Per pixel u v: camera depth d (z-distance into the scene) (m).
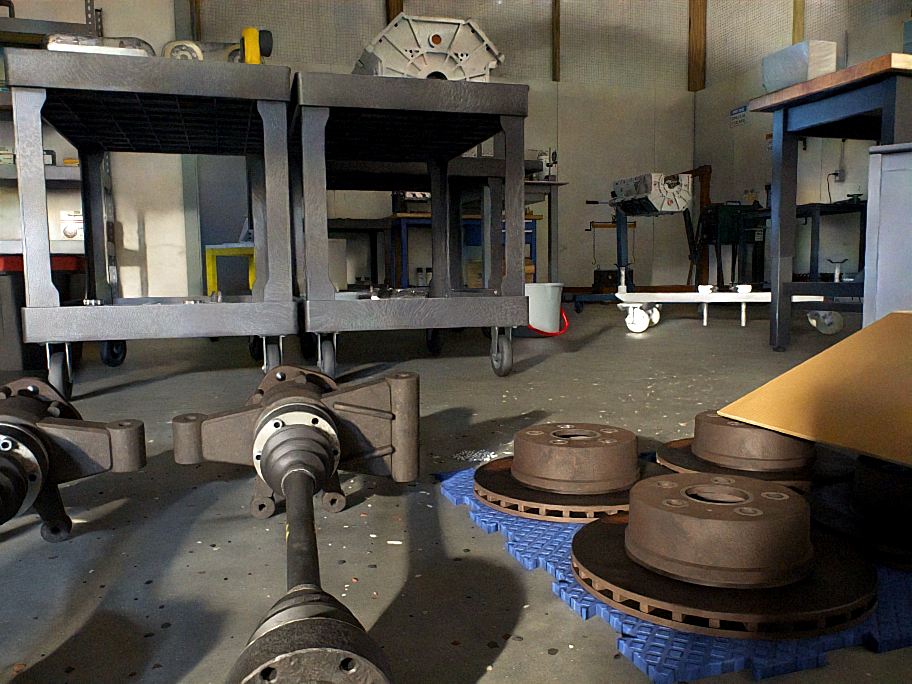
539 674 0.568
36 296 1.793
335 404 0.915
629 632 0.615
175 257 4.478
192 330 1.891
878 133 2.938
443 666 0.581
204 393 2.001
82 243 3.923
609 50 8.342
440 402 1.806
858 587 0.640
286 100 1.911
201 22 7.009
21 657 0.604
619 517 0.833
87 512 0.982
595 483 0.928
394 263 7.663
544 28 8.093
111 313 1.833
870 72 2.306
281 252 1.950
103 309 1.827
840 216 6.732
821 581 0.654
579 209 8.273
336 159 2.884
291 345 3.415
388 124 2.288
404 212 7.651
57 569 0.788
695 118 8.620
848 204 6.219
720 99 8.196
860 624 0.620
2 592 0.732
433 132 2.424
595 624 0.648
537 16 8.053
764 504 0.691
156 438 1.437
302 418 0.858
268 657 0.410
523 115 2.126
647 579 0.663
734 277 7.633
